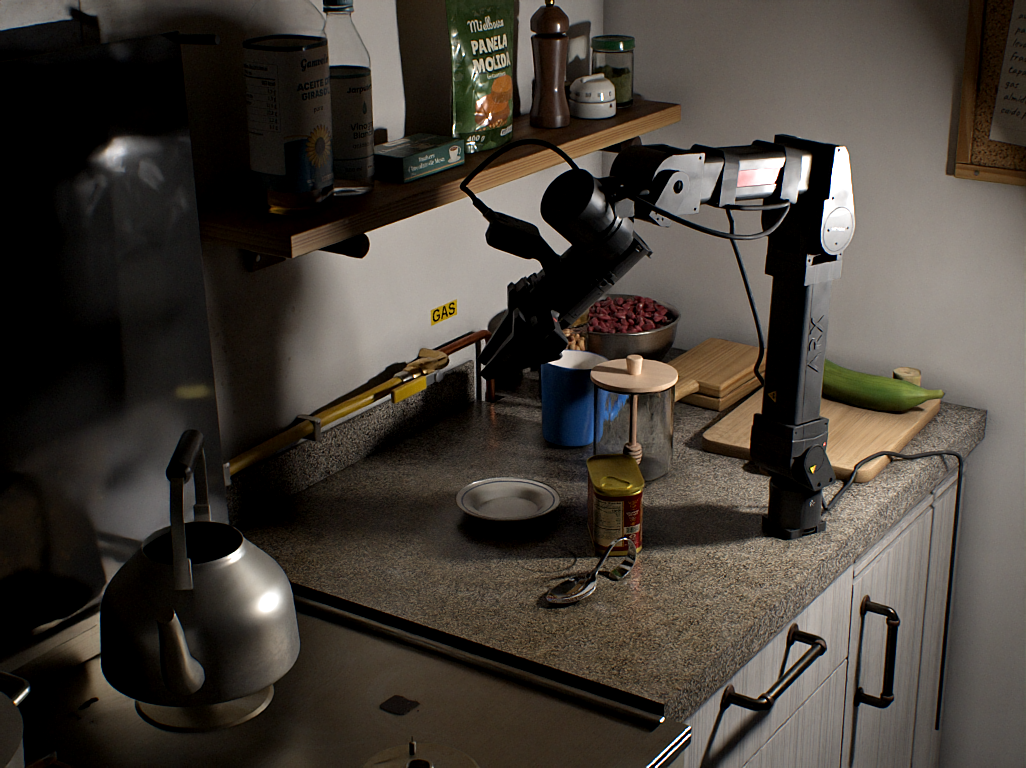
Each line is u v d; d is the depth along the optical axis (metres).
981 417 2.275
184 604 1.517
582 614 1.749
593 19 2.426
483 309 2.327
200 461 1.611
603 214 1.571
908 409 2.248
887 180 2.276
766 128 2.354
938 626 2.361
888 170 2.271
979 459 2.321
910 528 2.177
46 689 1.643
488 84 2.071
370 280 2.098
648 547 1.897
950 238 2.250
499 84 2.089
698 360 2.367
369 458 2.146
